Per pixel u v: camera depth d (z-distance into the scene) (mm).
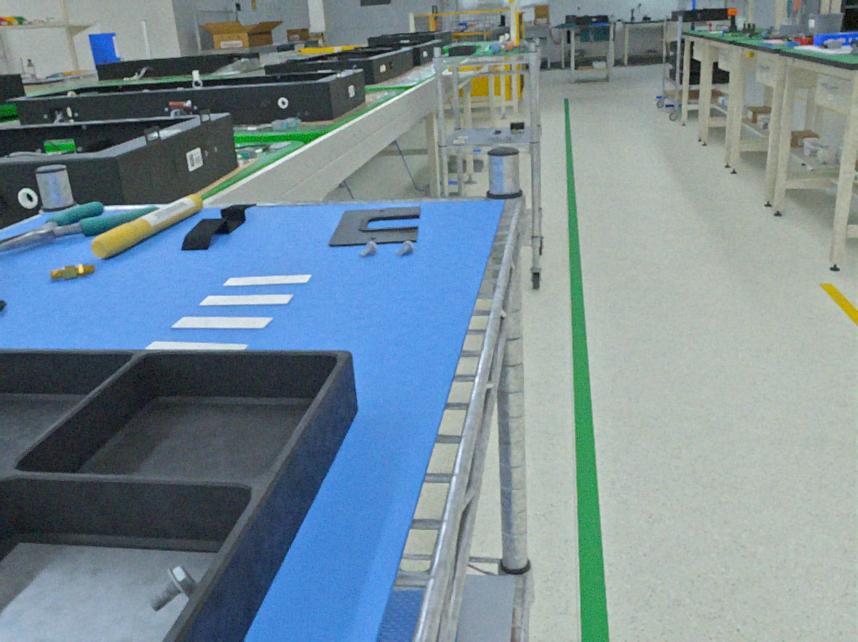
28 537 230
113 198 1002
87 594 205
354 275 465
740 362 2393
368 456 271
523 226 638
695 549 1591
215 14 12420
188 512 219
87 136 1435
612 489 1808
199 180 1249
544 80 12341
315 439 248
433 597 206
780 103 3932
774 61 3966
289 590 209
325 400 259
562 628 1411
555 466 1915
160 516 221
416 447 274
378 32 14996
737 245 3521
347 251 514
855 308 2739
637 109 8260
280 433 282
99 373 313
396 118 2630
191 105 2094
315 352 296
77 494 223
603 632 1395
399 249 511
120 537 226
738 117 4826
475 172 5514
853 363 2337
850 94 2891
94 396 272
